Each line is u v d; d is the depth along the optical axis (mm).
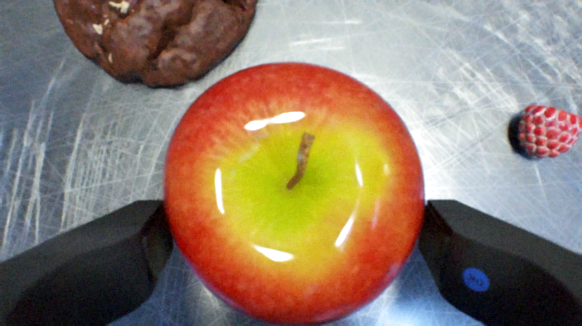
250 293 90
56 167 171
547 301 78
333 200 90
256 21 173
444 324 151
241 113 94
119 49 153
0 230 169
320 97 95
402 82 165
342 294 90
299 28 171
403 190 92
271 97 95
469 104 161
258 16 173
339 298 91
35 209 169
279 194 101
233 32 164
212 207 90
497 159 158
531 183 155
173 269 161
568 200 153
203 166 91
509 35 164
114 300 95
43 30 181
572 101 158
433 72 164
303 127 94
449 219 101
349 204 89
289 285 88
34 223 168
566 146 140
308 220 91
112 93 174
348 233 87
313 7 172
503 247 87
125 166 169
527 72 161
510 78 162
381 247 89
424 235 114
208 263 92
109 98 173
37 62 179
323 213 90
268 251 88
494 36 164
